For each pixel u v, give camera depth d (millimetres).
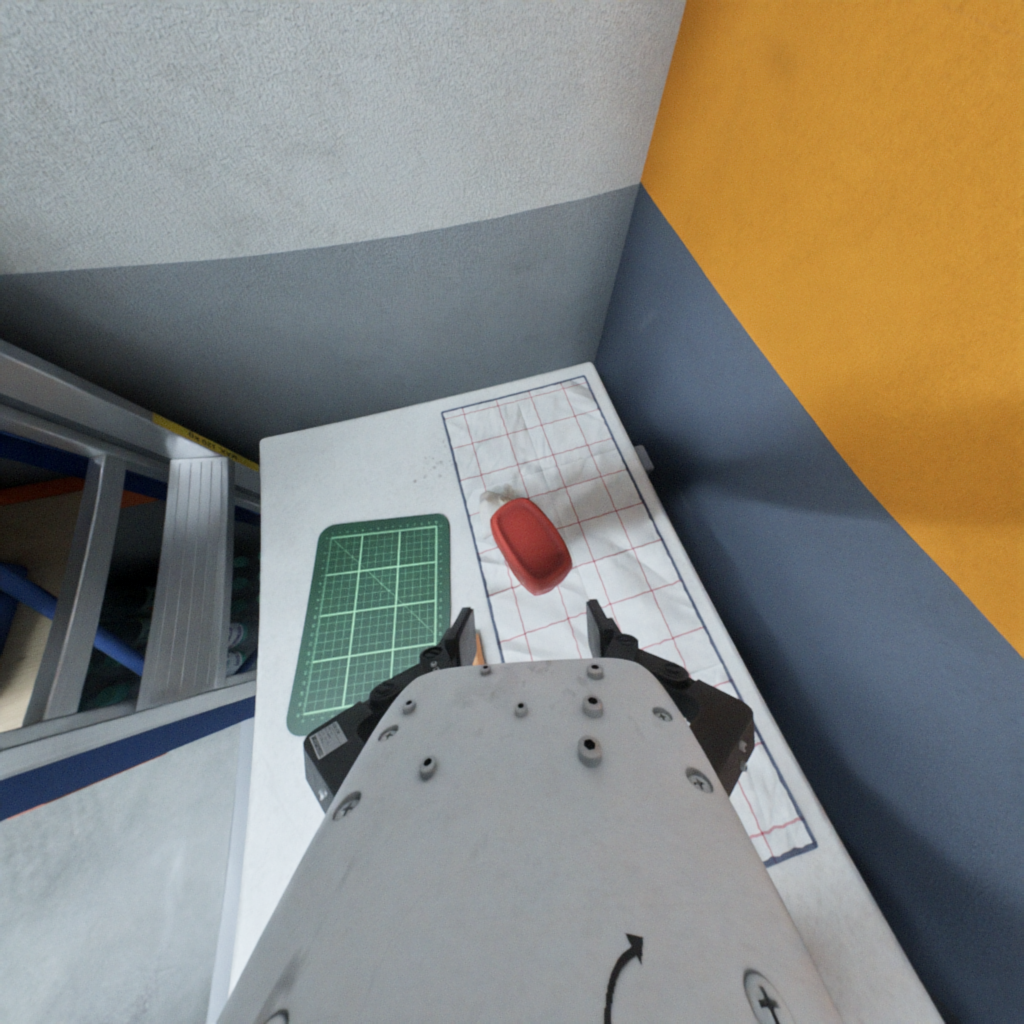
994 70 180
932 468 229
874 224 225
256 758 330
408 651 358
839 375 262
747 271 311
